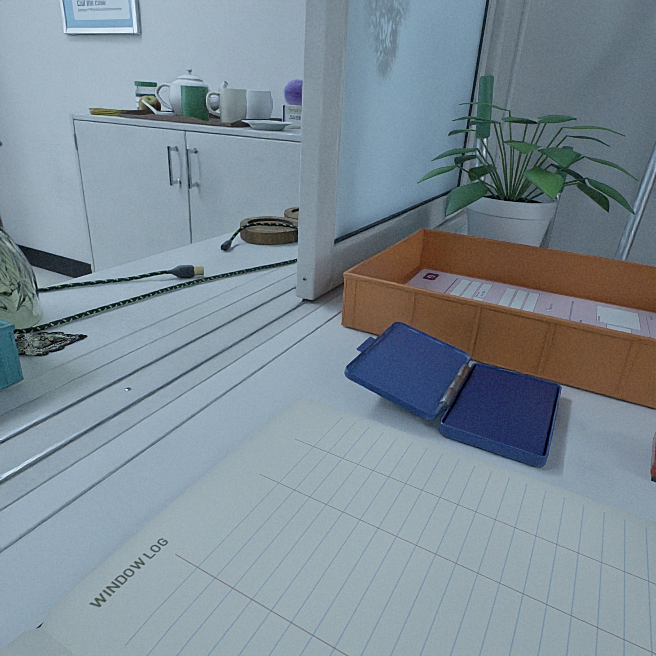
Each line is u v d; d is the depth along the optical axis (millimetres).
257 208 1400
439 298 462
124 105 2038
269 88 1709
